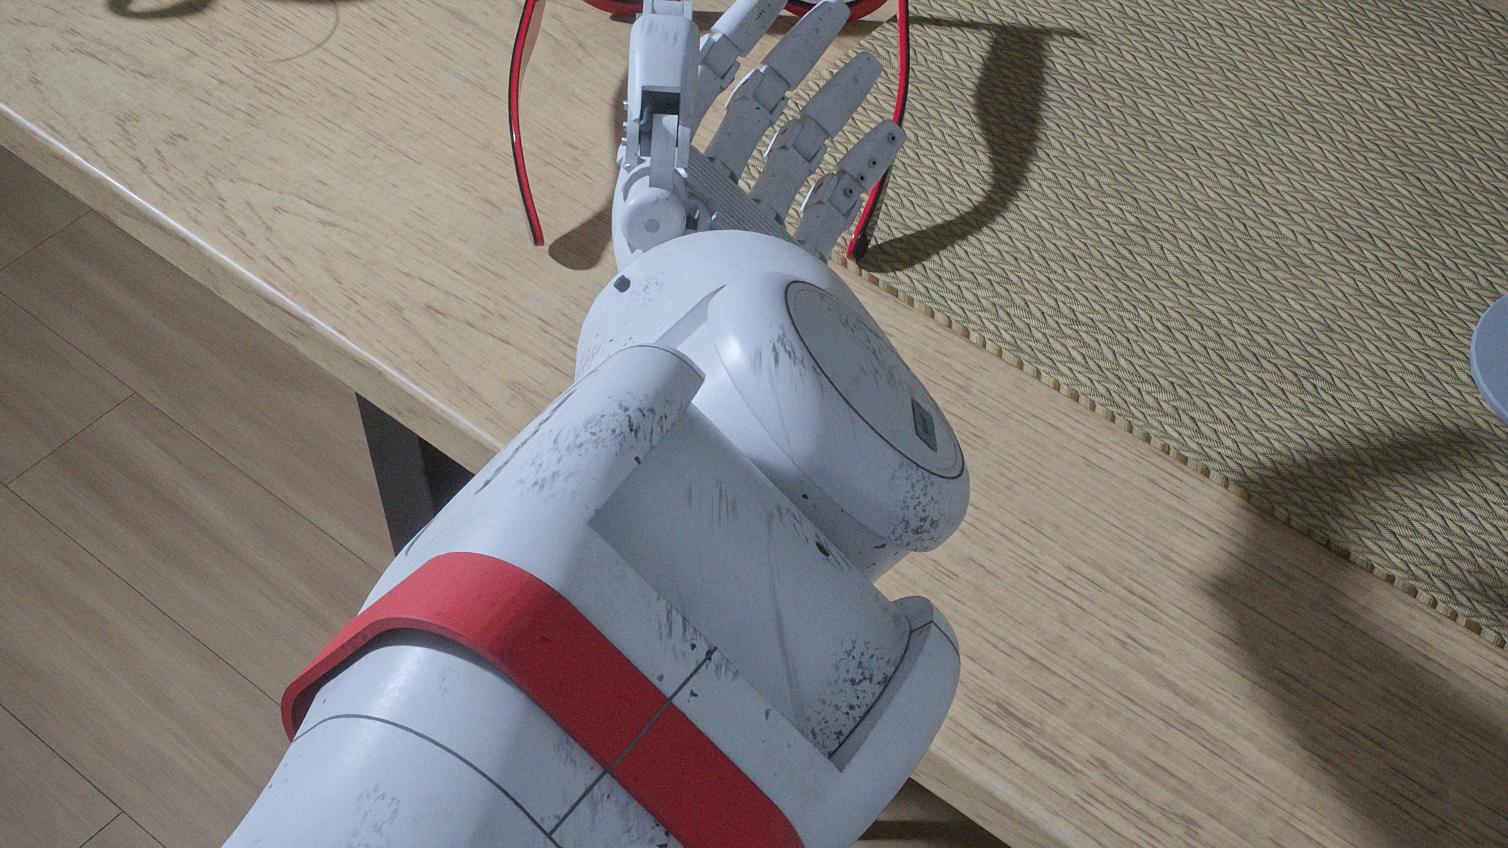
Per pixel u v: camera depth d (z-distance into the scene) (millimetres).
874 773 400
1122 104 867
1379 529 727
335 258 819
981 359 784
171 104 876
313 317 799
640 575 386
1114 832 657
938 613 435
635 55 579
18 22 911
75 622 1866
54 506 1949
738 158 663
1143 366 775
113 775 1766
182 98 879
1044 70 881
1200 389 768
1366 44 891
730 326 465
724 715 385
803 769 390
